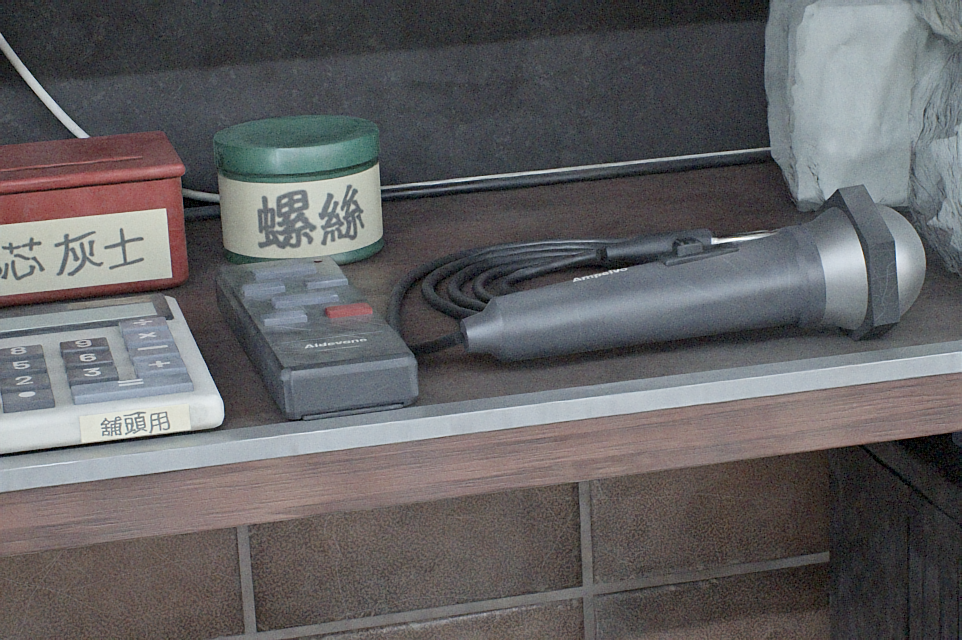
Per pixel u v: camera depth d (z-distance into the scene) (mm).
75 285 962
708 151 1168
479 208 1087
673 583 1088
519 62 1133
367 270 989
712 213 1056
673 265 835
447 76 1126
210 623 1036
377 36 1113
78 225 956
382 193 1106
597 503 1066
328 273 911
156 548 1021
